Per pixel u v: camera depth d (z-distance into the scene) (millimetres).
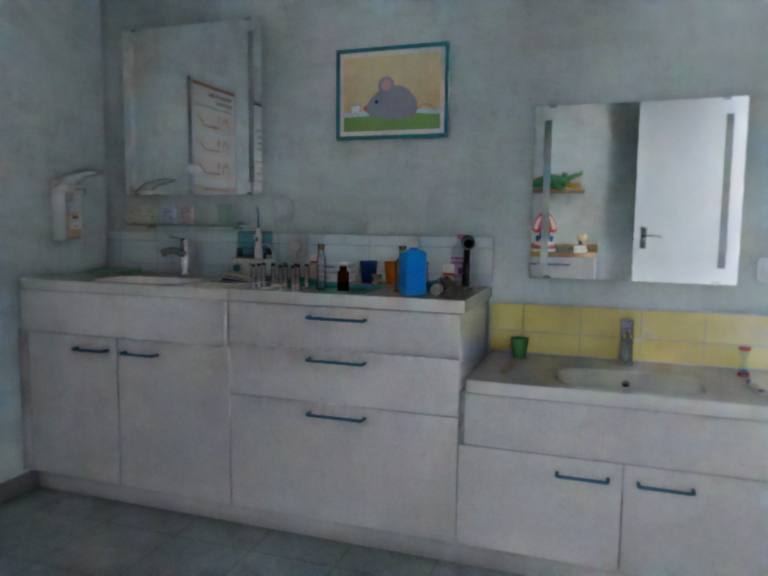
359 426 2069
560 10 2226
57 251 2677
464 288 2230
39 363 2486
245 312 2168
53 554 2100
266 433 2184
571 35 2222
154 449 2344
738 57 2065
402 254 2027
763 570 1721
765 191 2074
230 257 2731
